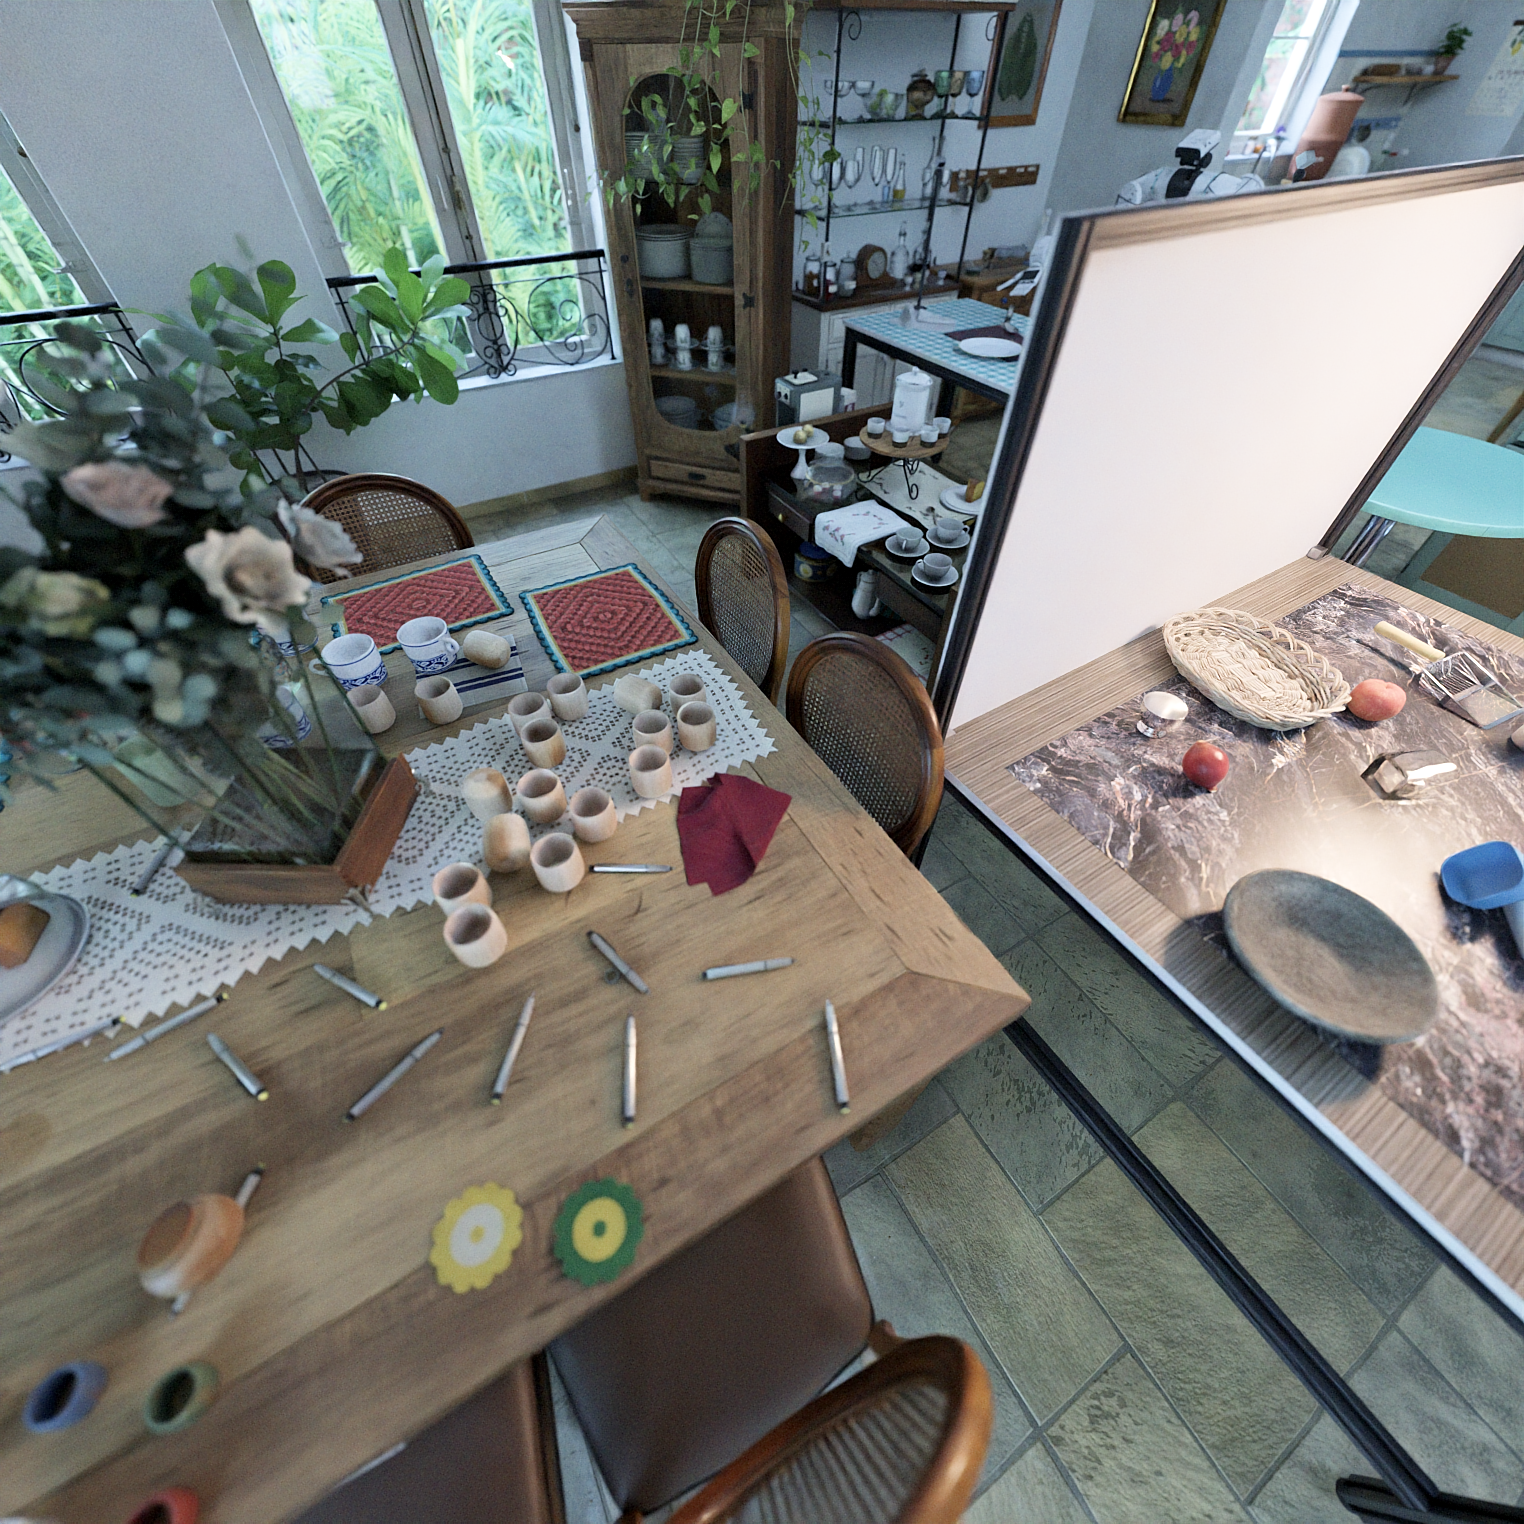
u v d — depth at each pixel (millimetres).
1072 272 707
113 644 655
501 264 2868
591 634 1467
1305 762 1253
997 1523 1088
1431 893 1057
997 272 3726
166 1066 845
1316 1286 1297
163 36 2066
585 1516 1095
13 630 603
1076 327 802
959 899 1892
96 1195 750
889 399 3900
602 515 1854
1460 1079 865
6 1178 761
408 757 1213
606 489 3682
